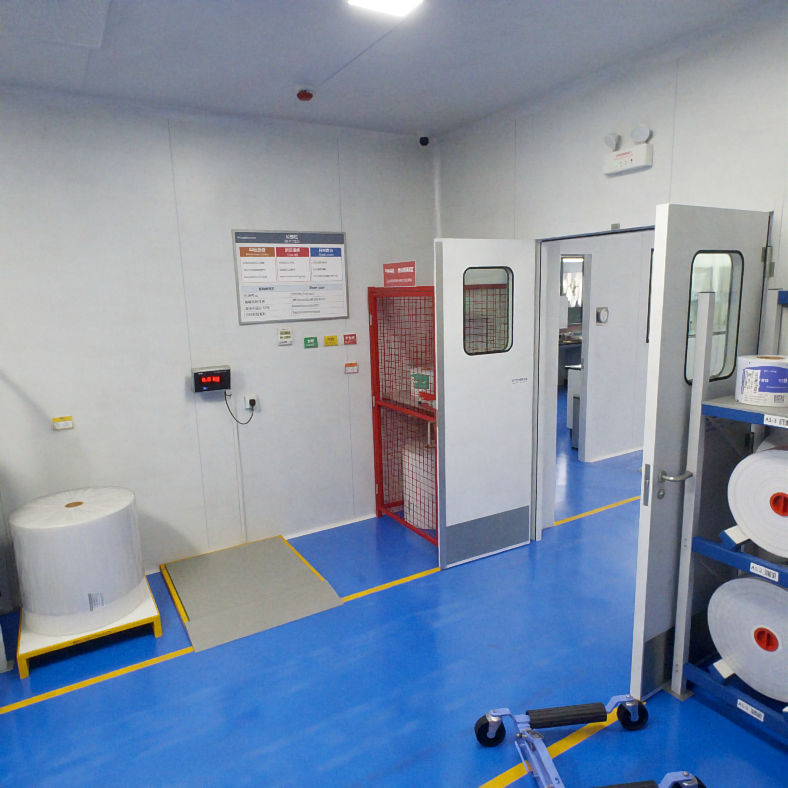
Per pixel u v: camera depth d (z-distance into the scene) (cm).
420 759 229.2
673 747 231.3
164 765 230.0
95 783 222.5
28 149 323.0
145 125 350.4
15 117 317.9
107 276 352.0
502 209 400.8
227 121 373.6
